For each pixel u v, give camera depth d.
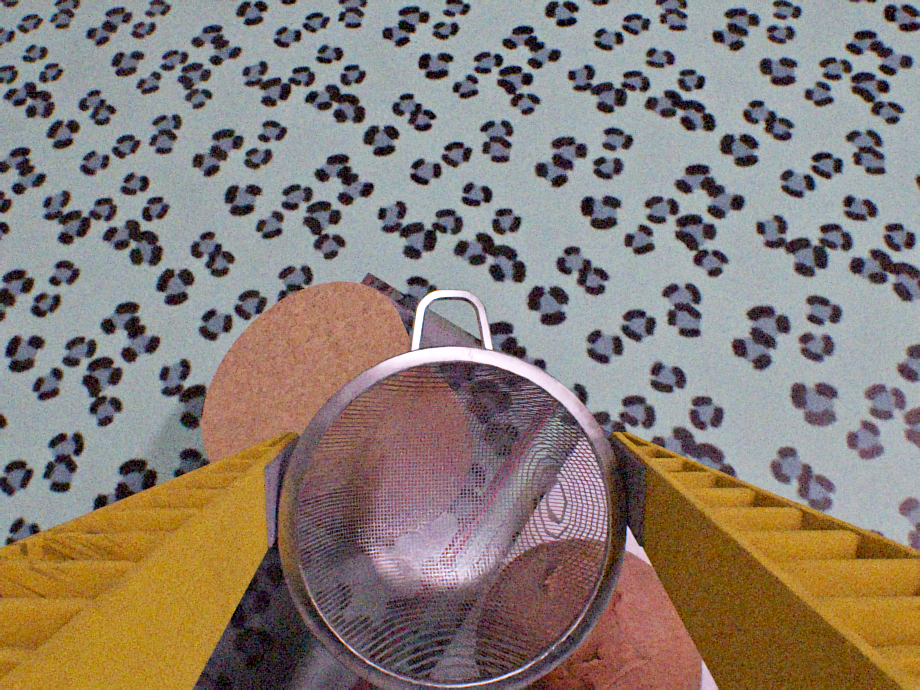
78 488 0.314
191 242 0.360
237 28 0.417
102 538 0.094
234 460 0.137
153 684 0.084
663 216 0.343
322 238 0.355
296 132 0.383
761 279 0.326
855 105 0.360
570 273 0.335
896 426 0.295
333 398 0.141
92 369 0.337
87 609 0.072
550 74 0.384
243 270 0.351
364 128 0.380
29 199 0.380
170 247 0.360
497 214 0.352
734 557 0.091
